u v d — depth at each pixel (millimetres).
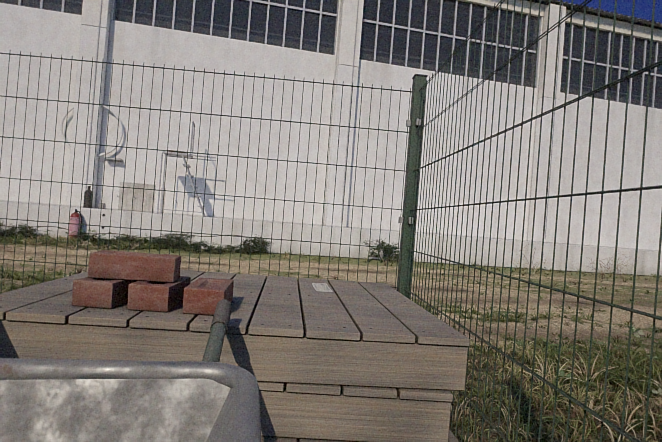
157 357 1070
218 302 1072
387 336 1113
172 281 1225
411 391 1109
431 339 1121
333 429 1104
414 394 1106
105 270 1199
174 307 1219
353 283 2021
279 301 1445
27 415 465
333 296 1625
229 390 515
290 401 1099
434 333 1161
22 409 466
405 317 1342
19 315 1036
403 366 1122
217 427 470
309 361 1101
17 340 1043
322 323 1178
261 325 1105
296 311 1308
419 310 1476
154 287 1157
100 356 1059
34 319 1039
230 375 508
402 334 1122
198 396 506
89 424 473
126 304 1221
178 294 1247
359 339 1106
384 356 1117
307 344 1101
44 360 489
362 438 1107
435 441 1115
